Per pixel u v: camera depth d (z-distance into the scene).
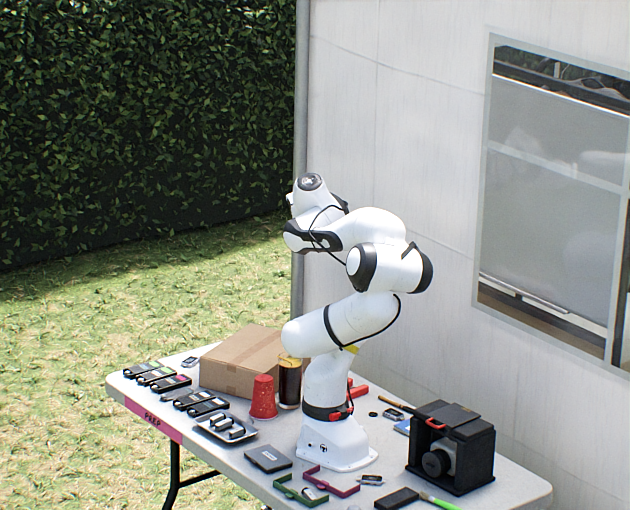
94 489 5.488
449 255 4.489
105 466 5.636
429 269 3.905
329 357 4.175
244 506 5.406
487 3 4.159
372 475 4.108
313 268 5.013
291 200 4.369
